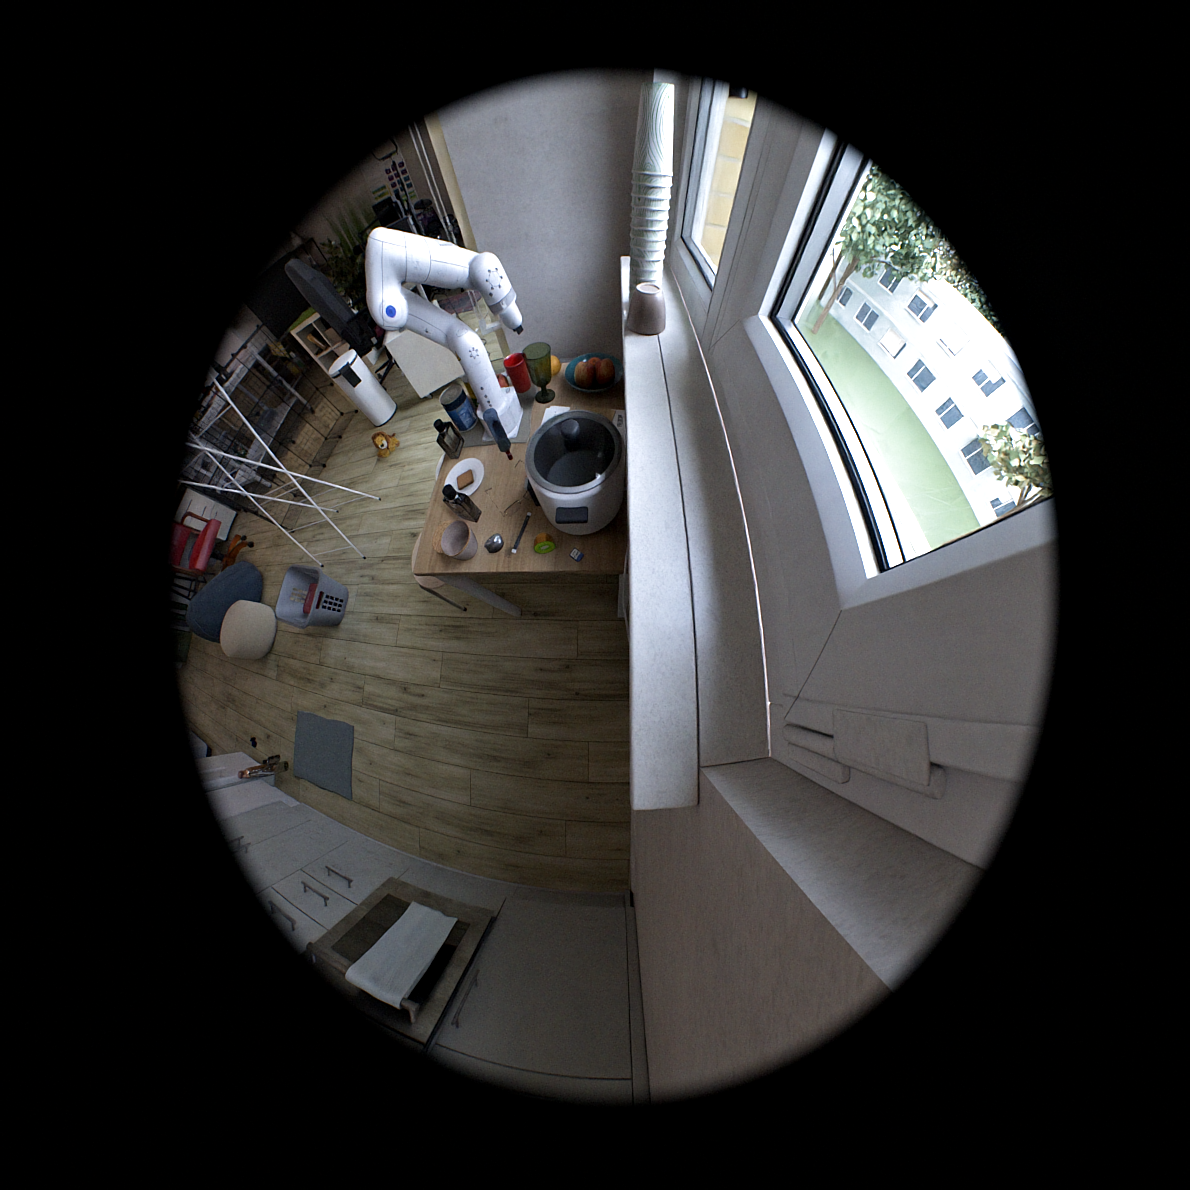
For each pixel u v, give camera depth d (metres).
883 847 0.077
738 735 0.232
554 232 0.612
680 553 0.286
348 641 1.246
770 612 0.245
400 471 1.601
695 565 0.282
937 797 0.061
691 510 0.301
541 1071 0.246
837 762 0.131
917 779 0.070
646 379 0.371
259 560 1.434
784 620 0.198
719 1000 0.107
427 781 1.052
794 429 0.173
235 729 1.007
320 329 1.537
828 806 0.125
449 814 1.011
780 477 0.196
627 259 0.553
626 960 0.564
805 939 0.062
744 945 0.101
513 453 0.677
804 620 0.171
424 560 0.590
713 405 0.356
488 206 0.505
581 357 0.742
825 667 0.146
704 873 0.182
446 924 0.540
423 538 0.608
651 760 0.228
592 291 0.818
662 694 0.246
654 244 0.322
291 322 1.896
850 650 0.125
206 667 1.121
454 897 0.726
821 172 0.086
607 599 1.318
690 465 0.321
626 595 0.852
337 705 1.133
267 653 1.199
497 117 0.296
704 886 0.177
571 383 0.717
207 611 0.901
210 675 1.104
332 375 1.218
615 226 0.604
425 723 1.136
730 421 0.318
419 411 1.788
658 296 0.357
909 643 0.086
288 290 1.678
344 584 1.353
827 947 0.051
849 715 0.118
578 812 1.039
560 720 1.158
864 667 0.113
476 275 0.355
